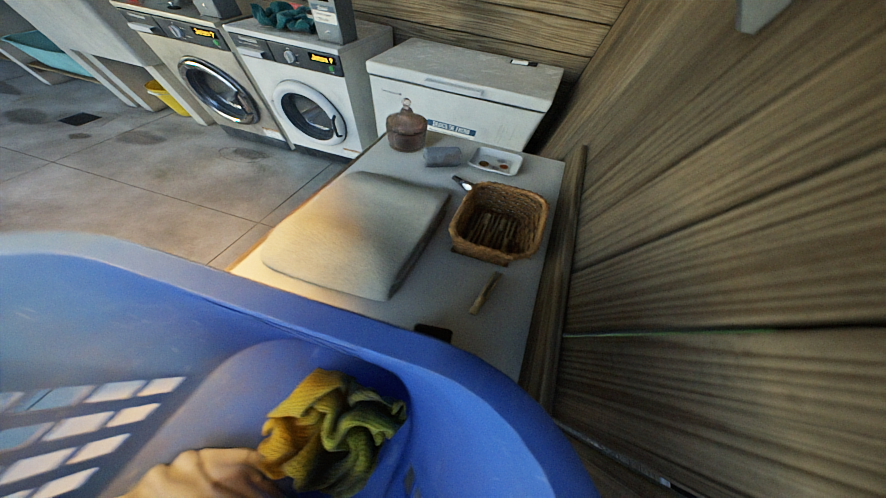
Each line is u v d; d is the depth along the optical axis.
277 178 1.696
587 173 0.515
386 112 1.265
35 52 1.806
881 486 0.088
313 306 0.122
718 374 0.148
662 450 0.156
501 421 0.104
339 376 0.287
